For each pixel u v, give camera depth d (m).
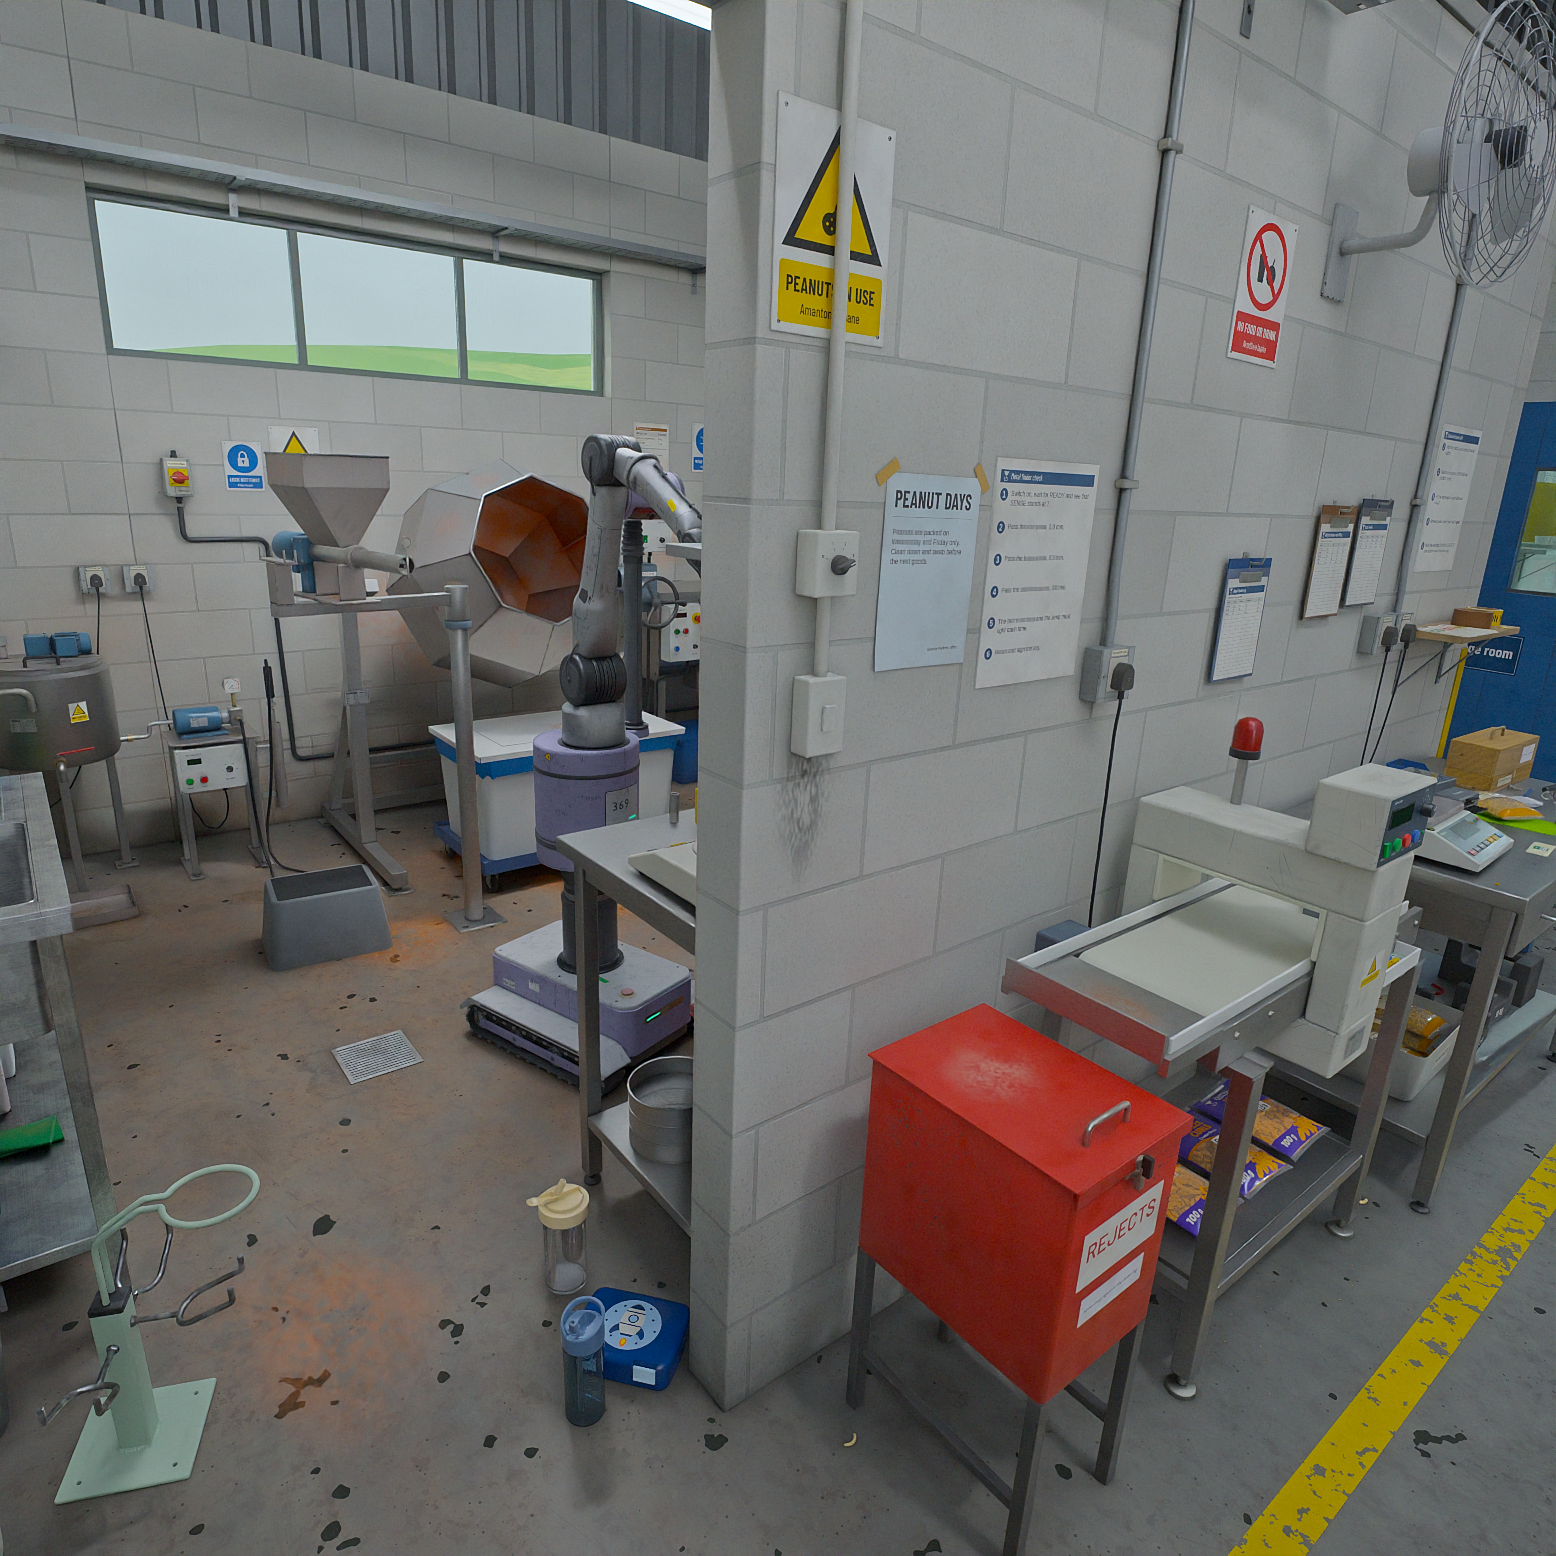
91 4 3.445
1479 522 3.008
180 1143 2.417
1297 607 2.378
